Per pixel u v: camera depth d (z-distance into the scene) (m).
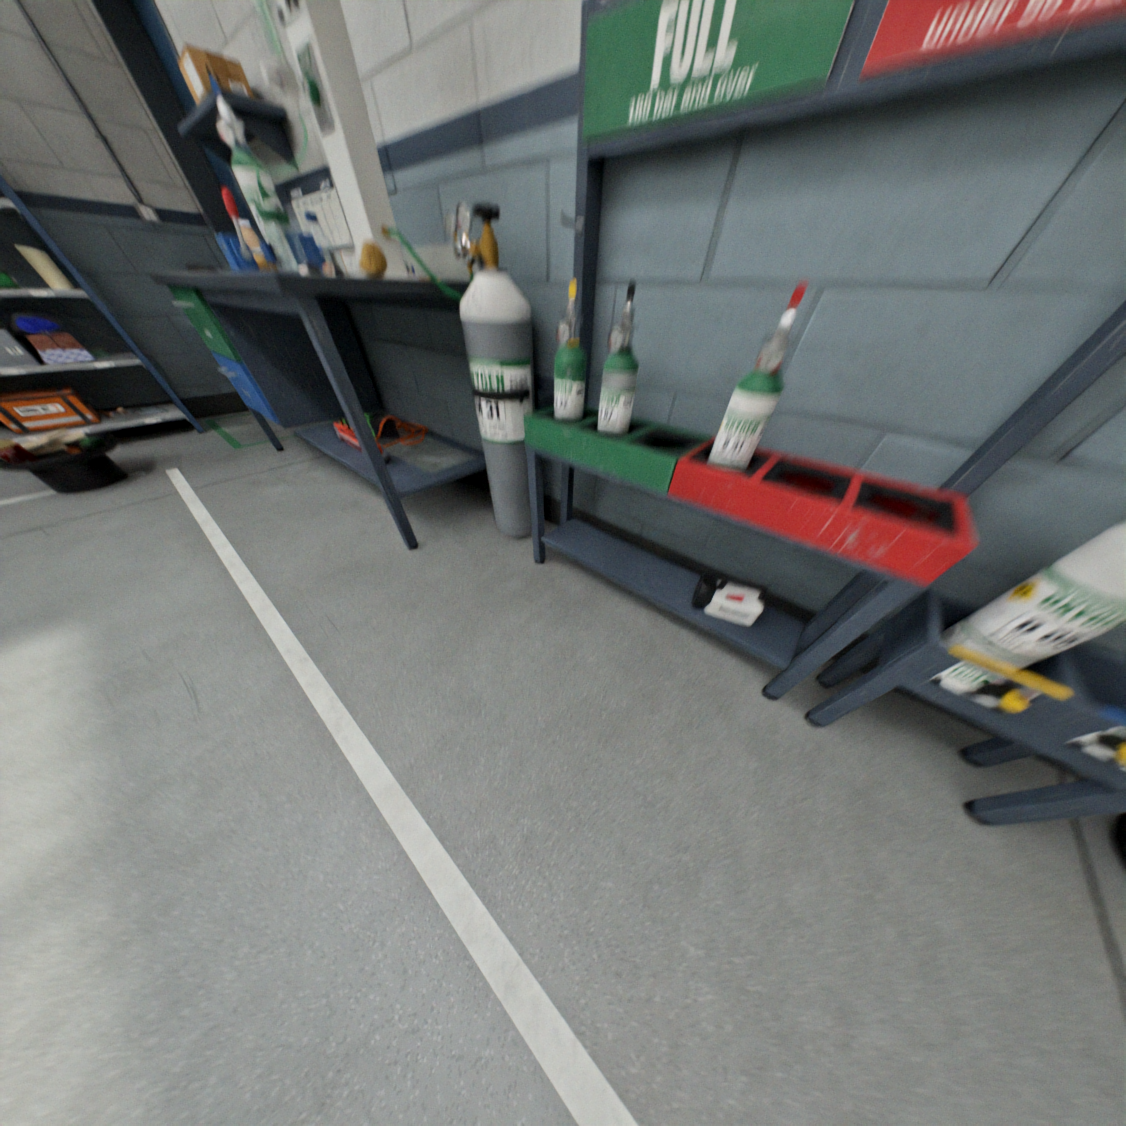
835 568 0.819
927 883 0.599
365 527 1.436
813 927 0.553
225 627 1.002
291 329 1.459
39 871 0.582
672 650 0.978
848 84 0.426
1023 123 0.399
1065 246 0.423
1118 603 0.420
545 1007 0.484
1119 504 0.504
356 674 0.892
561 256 0.828
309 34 0.655
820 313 0.595
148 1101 0.422
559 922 0.550
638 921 0.553
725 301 0.672
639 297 0.767
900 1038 0.472
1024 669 0.572
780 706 0.852
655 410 0.893
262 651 0.940
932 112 0.430
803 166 0.518
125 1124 0.410
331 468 1.888
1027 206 0.424
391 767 0.721
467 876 0.591
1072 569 0.448
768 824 0.660
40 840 0.614
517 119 0.727
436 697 0.847
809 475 0.656
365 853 0.611
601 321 0.854
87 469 1.581
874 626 0.836
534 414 0.888
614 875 0.597
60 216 1.776
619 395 0.735
